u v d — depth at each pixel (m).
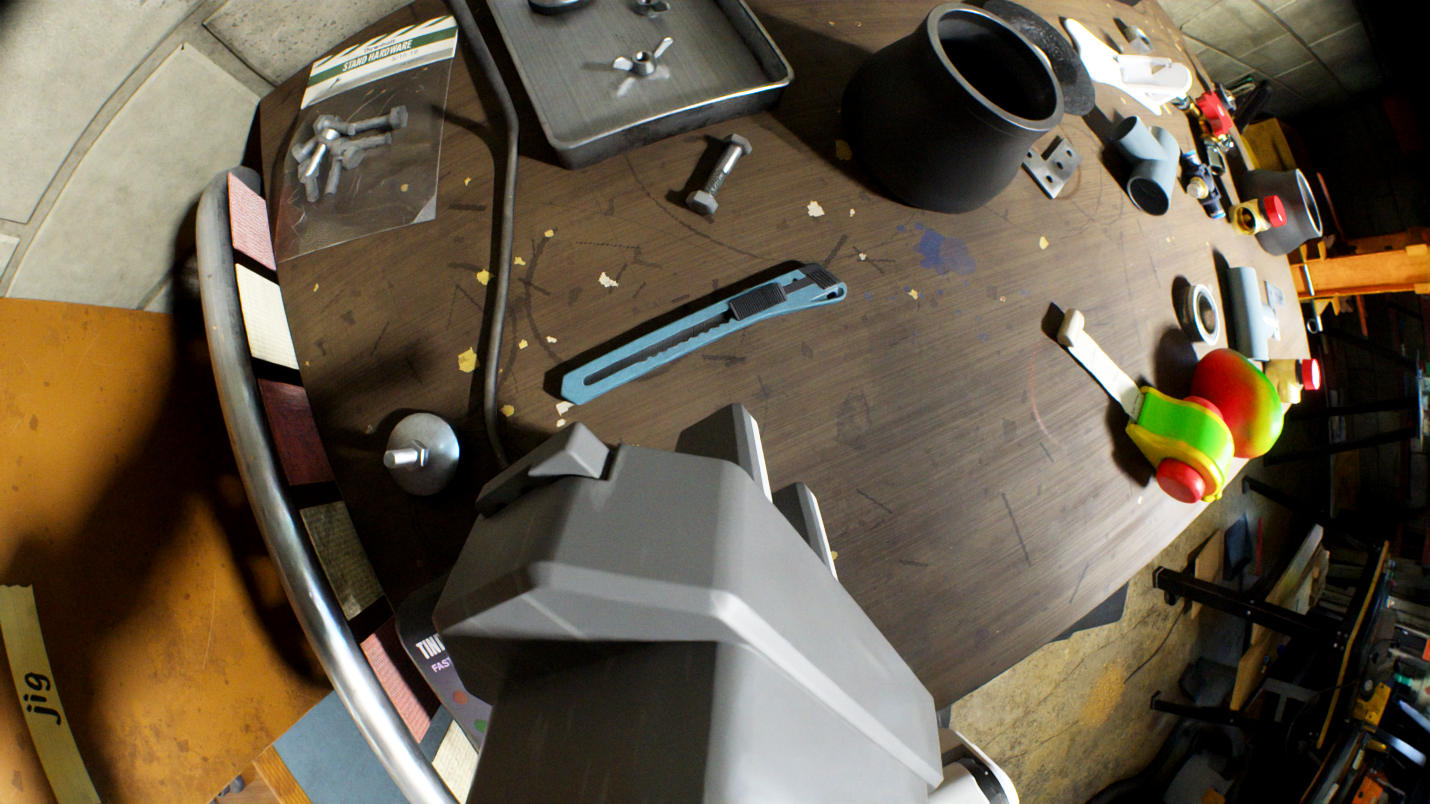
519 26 0.212
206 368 0.378
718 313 0.232
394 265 0.229
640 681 0.059
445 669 0.191
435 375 0.237
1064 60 0.219
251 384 0.186
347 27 0.198
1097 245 0.246
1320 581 0.735
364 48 0.206
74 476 0.188
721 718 0.053
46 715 0.103
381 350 0.234
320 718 0.422
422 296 0.232
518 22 0.211
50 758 0.091
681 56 0.220
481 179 0.227
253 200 0.202
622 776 0.050
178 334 0.338
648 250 0.236
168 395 0.316
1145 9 0.218
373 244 0.227
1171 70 0.187
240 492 0.396
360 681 0.198
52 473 0.164
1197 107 0.213
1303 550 0.766
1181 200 0.245
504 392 0.240
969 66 0.187
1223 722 0.875
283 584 0.188
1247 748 0.894
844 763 0.067
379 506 0.242
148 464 0.278
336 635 0.195
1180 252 0.250
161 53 0.101
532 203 0.230
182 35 0.103
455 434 0.232
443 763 0.220
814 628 0.071
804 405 0.248
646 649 0.062
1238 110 0.468
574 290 0.236
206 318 0.172
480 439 0.242
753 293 0.230
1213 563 1.154
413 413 0.238
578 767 0.055
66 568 0.164
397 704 0.209
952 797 0.468
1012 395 0.253
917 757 0.089
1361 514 0.900
